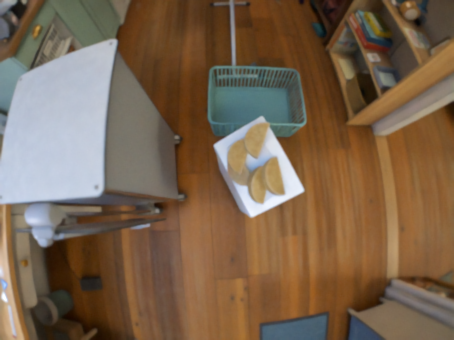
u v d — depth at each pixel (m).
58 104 0.427
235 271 1.172
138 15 1.554
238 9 1.552
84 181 0.390
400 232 1.201
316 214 1.234
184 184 1.267
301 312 1.115
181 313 1.116
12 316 0.407
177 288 1.149
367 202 1.245
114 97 0.494
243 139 0.721
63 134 0.411
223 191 1.260
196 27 1.505
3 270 0.441
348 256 1.180
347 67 1.339
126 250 1.188
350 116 1.276
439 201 1.238
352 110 1.277
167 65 1.429
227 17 1.529
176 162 1.292
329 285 1.147
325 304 1.121
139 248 1.192
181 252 1.192
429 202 1.238
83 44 0.989
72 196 0.384
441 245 1.166
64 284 1.124
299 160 1.297
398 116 1.051
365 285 1.137
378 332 0.731
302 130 1.334
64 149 0.404
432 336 0.511
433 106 0.788
